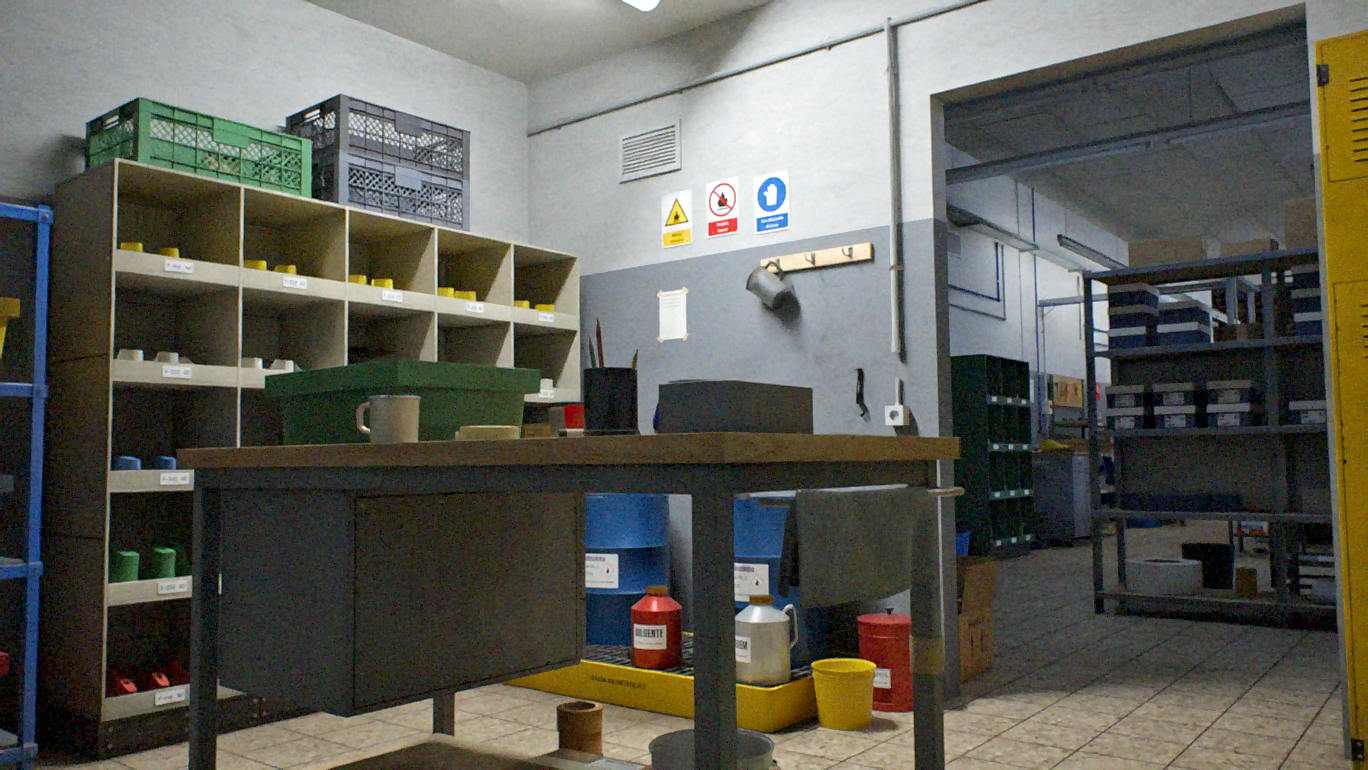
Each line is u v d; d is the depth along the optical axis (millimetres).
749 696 3284
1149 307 5679
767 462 1387
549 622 2207
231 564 2081
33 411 2810
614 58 4791
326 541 1876
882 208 3890
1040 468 9776
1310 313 5119
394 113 3978
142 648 3530
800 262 4086
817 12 4109
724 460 1253
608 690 3668
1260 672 4071
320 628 1876
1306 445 5519
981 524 8320
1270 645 4639
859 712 3279
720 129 4386
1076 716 3419
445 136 4158
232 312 3425
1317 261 5398
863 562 1389
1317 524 9586
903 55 3863
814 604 1292
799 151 4133
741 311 4277
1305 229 5150
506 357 4350
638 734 3258
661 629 3588
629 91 4723
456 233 4159
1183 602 5352
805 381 4069
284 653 1946
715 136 4402
